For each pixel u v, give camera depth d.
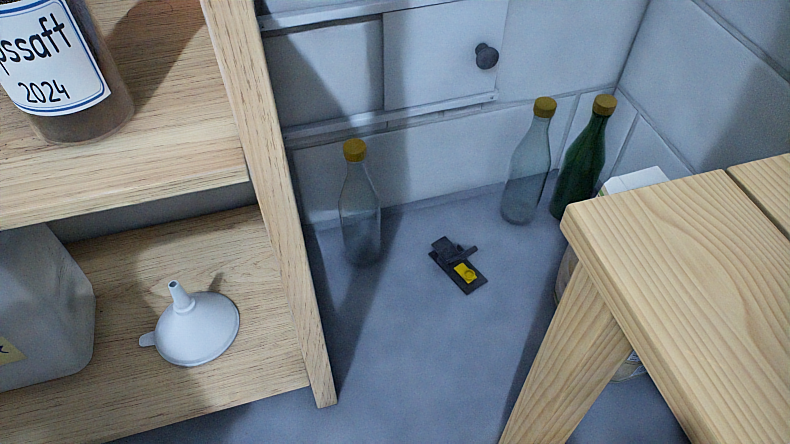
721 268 0.297
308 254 0.988
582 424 0.802
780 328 0.275
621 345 0.371
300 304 0.592
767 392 0.255
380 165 0.952
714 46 0.750
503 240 1.008
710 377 0.259
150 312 0.802
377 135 0.899
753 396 0.254
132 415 0.709
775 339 0.271
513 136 0.993
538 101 0.852
